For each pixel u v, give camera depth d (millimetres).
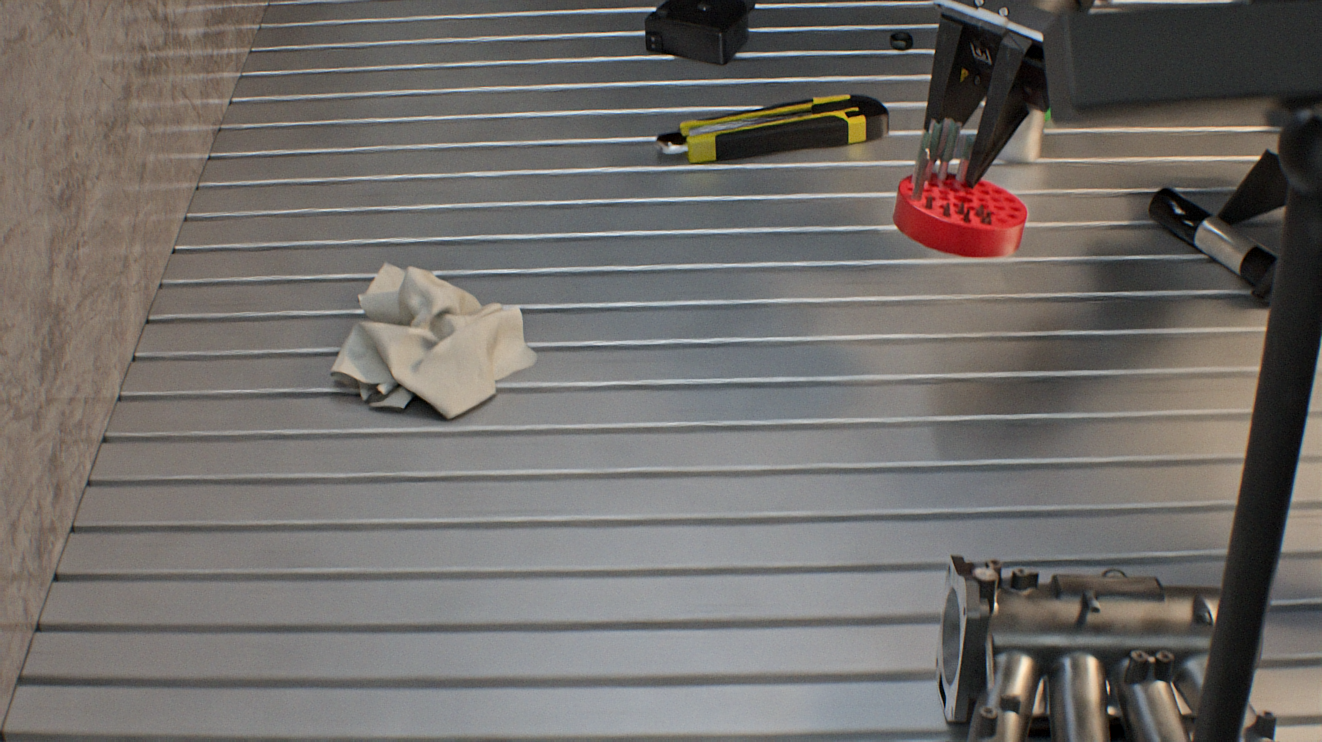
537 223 1587
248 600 1261
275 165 1681
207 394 1437
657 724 1161
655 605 1240
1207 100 536
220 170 1680
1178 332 1434
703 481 1330
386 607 1250
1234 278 1481
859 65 1762
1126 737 1092
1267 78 536
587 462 1352
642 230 1571
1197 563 1240
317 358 1461
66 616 1256
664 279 1516
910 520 1300
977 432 1355
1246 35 536
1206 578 1229
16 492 1223
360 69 1809
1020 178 1604
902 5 1856
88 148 1376
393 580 1282
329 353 1471
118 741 1178
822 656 1197
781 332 1456
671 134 1649
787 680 1192
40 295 1275
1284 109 558
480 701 1183
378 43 1846
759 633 1216
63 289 1321
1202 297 1472
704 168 1641
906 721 1152
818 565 1263
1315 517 1267
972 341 1446
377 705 1184
